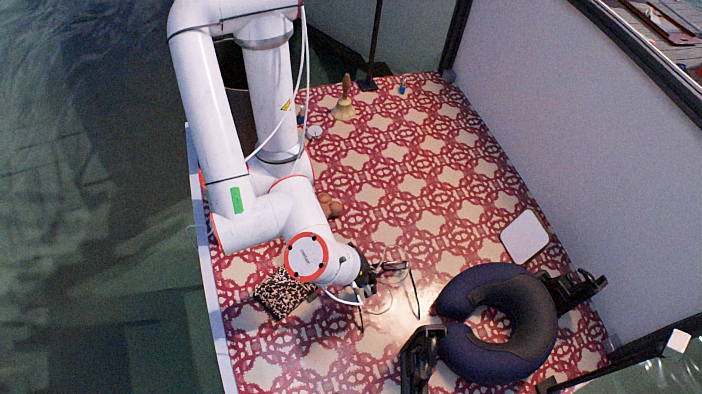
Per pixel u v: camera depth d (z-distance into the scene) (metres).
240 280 0.946
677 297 0.678
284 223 0.651
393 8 1.802
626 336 0.839
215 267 0.960
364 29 2.124
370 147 1.215
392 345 0.881
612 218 0.850
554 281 0.913
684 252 0.651
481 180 1.174
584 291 0.820
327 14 2.265
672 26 2.597
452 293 0.879
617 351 0.831
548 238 0.924
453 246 1.039
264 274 0.960
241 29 0.649
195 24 0.584
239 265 0.968
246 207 0.633
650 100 0.667
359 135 1.241
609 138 0.810
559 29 0.867
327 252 0.599
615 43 0.679
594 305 0.954
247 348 0.854
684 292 0.660
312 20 2.514
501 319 0.928
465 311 0.869
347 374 0.838
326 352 0.863
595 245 0.925
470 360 0.782
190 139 1.194
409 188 1.137
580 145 0.913
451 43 1.318
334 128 1.251
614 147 0.801
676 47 2.440
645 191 0.733
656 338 0.706
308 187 0.683
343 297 0.941
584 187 0.930
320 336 0.883
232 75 1.103
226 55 1.049
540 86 1.004
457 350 0.803
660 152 0.672
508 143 1.217
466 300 0.869
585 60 0.817
